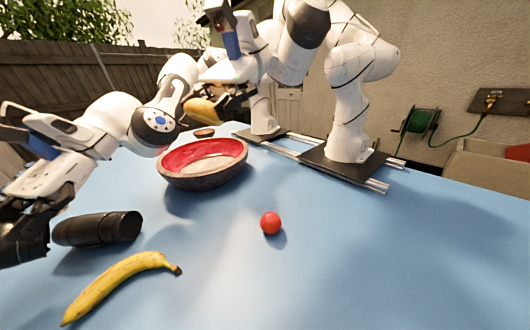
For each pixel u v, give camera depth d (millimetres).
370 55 464
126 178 691
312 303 277
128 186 635
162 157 622
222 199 533
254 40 328
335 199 503
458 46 1344
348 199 500
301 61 373
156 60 2653
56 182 289
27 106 2006
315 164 635
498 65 1243
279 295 290
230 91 284
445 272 308
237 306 280
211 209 495
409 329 243
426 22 1419
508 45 1183
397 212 443
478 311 257
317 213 457
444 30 1365
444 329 241
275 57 391
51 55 1997
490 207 441
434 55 1456
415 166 1860
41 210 271
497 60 1238
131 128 358
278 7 473
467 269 310
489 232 376
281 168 692
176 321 267
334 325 252
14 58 1827
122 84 2500
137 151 426
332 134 645
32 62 1910
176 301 291
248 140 995
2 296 314
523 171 1058
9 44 1791
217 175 517
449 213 431
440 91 1511
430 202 469
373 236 383
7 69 1836
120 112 388
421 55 1513
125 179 684
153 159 851
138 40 2434
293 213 462
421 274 307
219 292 300
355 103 531
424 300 273
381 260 334
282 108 3226
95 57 2215
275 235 401
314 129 2700
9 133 256
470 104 1398
